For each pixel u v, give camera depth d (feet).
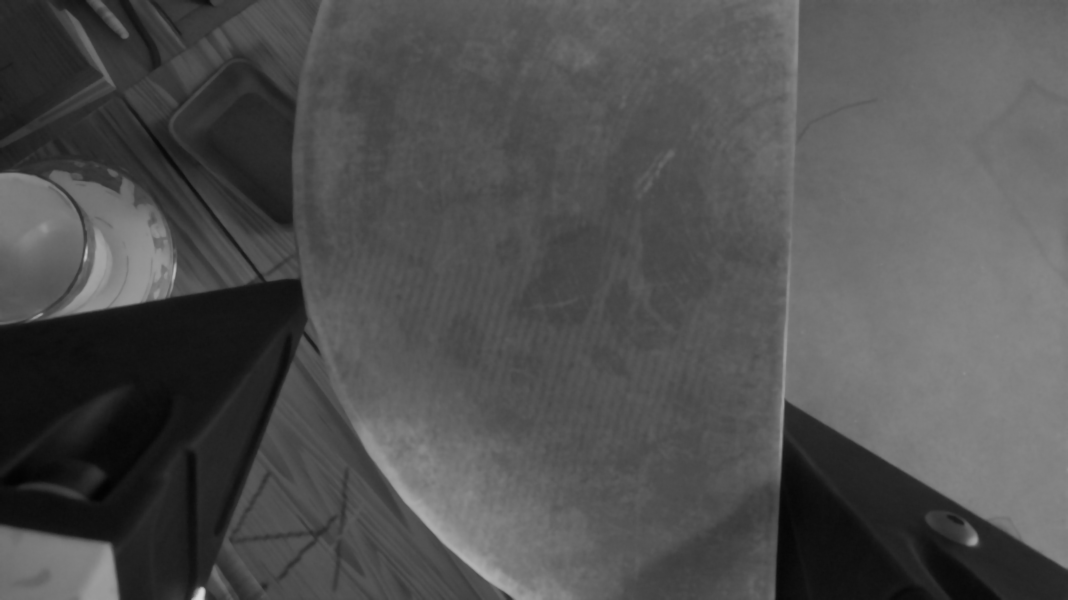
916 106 4.616
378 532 1.331
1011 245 4.508
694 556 0.321
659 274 0.314
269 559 1.315
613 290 0.313
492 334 0.312
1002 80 4.669
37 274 1.313
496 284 0.311
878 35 4.677
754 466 0.320
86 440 0.207
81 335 0.248
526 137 0.310
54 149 1.408
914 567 0.255
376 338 0.311
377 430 0.313
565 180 0.311
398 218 0.309
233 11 4.506
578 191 0.311
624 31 0.311
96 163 1.335
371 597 1.314
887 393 4.337
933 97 4.630
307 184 0.309
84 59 1.844
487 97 0.310
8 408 0.199
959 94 4.642
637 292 0.313
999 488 4.283
